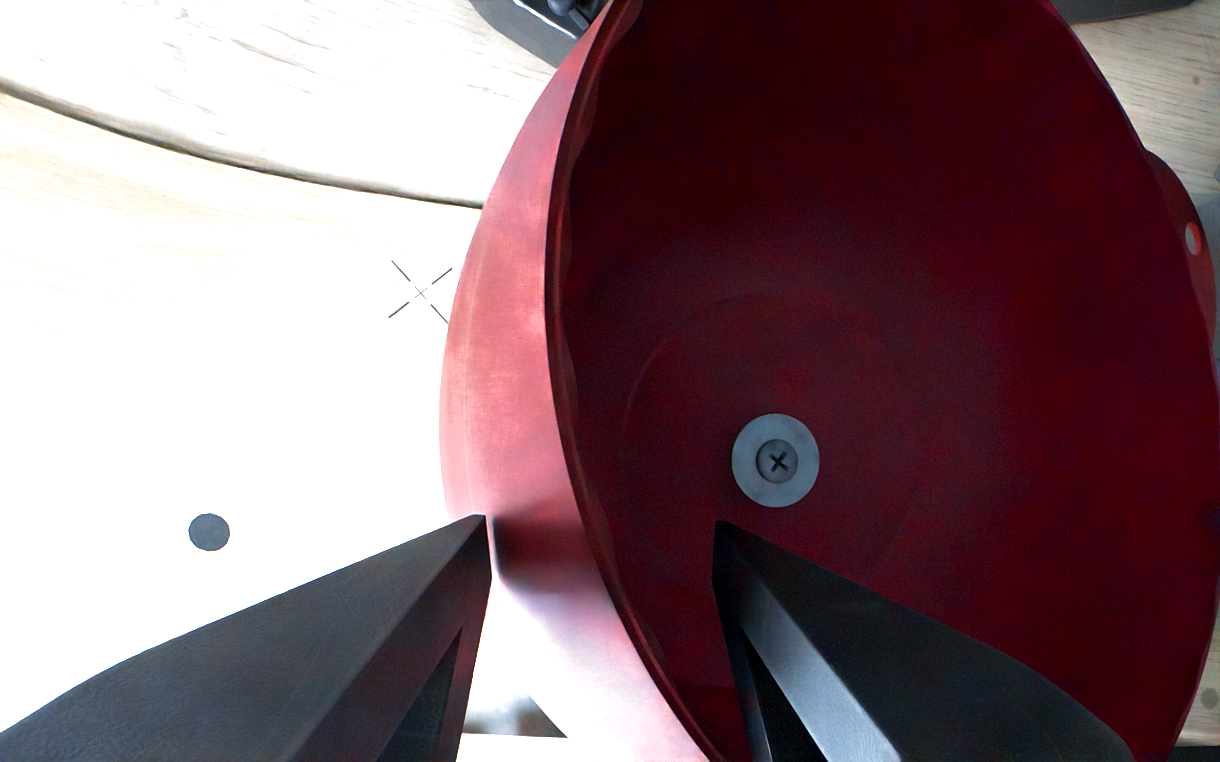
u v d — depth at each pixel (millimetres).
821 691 98
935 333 228
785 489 232
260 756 70
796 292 219
